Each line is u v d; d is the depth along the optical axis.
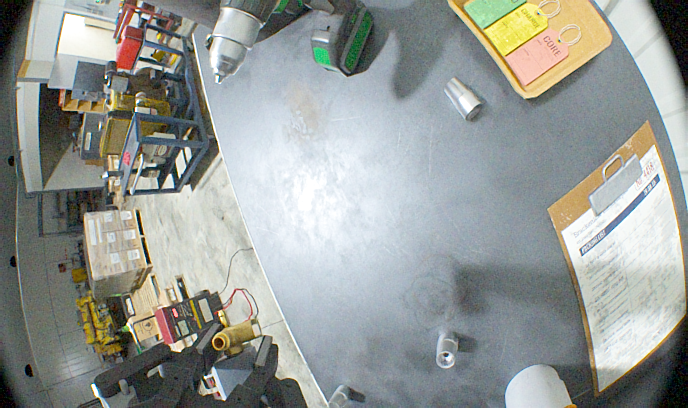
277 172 0.433
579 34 0.169
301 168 0.407
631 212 0.163
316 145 0.389
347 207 0.372
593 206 0.193
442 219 0.306
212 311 2.107
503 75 0.246
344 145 0.366
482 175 0.276
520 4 0.208
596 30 0.150
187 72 1.992
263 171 0.450
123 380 0.082
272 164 0.438
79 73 1.360
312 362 0.433
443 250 0.308
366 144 0.349
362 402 0.387
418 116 0.309
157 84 1.781
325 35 0.288
